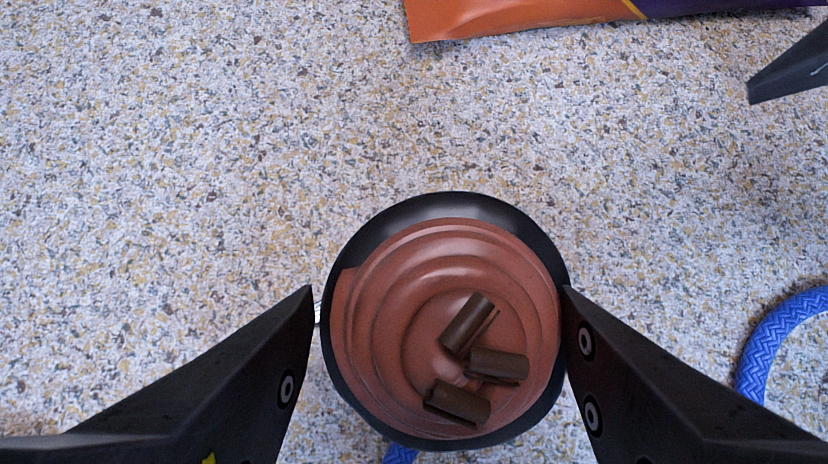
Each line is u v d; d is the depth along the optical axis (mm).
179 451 72
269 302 192
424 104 220
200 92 215
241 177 206
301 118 215
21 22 219
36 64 214
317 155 210
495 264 112
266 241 199
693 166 220
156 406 78
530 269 114
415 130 216
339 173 209
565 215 210
